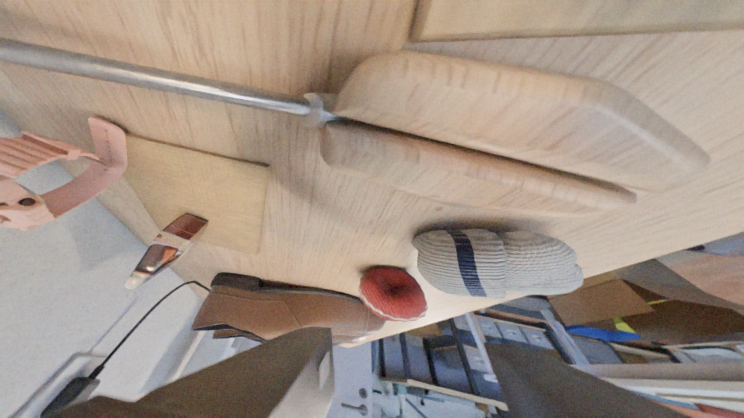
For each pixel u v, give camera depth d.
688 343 1.867
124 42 0.098
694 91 0.073
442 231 0.145
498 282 0.111
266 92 0.078
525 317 2.141
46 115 0.144
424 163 0.080
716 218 0.106
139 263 0.159
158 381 0.466
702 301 0.757
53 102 0.134
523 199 0.083
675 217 0.110
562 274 0.108
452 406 1.951
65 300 0.231
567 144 0.065
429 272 0.129
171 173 0.160
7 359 0.196
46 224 0.197
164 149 0.141
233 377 0.057
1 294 0.180
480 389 2.074
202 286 0.428
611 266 0.149
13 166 0.092
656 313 0.949
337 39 0.081
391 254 0.195
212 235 0.230
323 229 0.185
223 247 0.260
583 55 0.071
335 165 0.090
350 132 0.079
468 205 0.092
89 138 0.154
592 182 0.081
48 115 0.144
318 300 0.290
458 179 0.082
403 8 0.071
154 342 0.411
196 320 0.282
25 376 0.214
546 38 0.070
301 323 0.267
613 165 0.067
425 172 0.082
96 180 0.158
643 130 0.059
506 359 0.064
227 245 0.243
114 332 0.309
